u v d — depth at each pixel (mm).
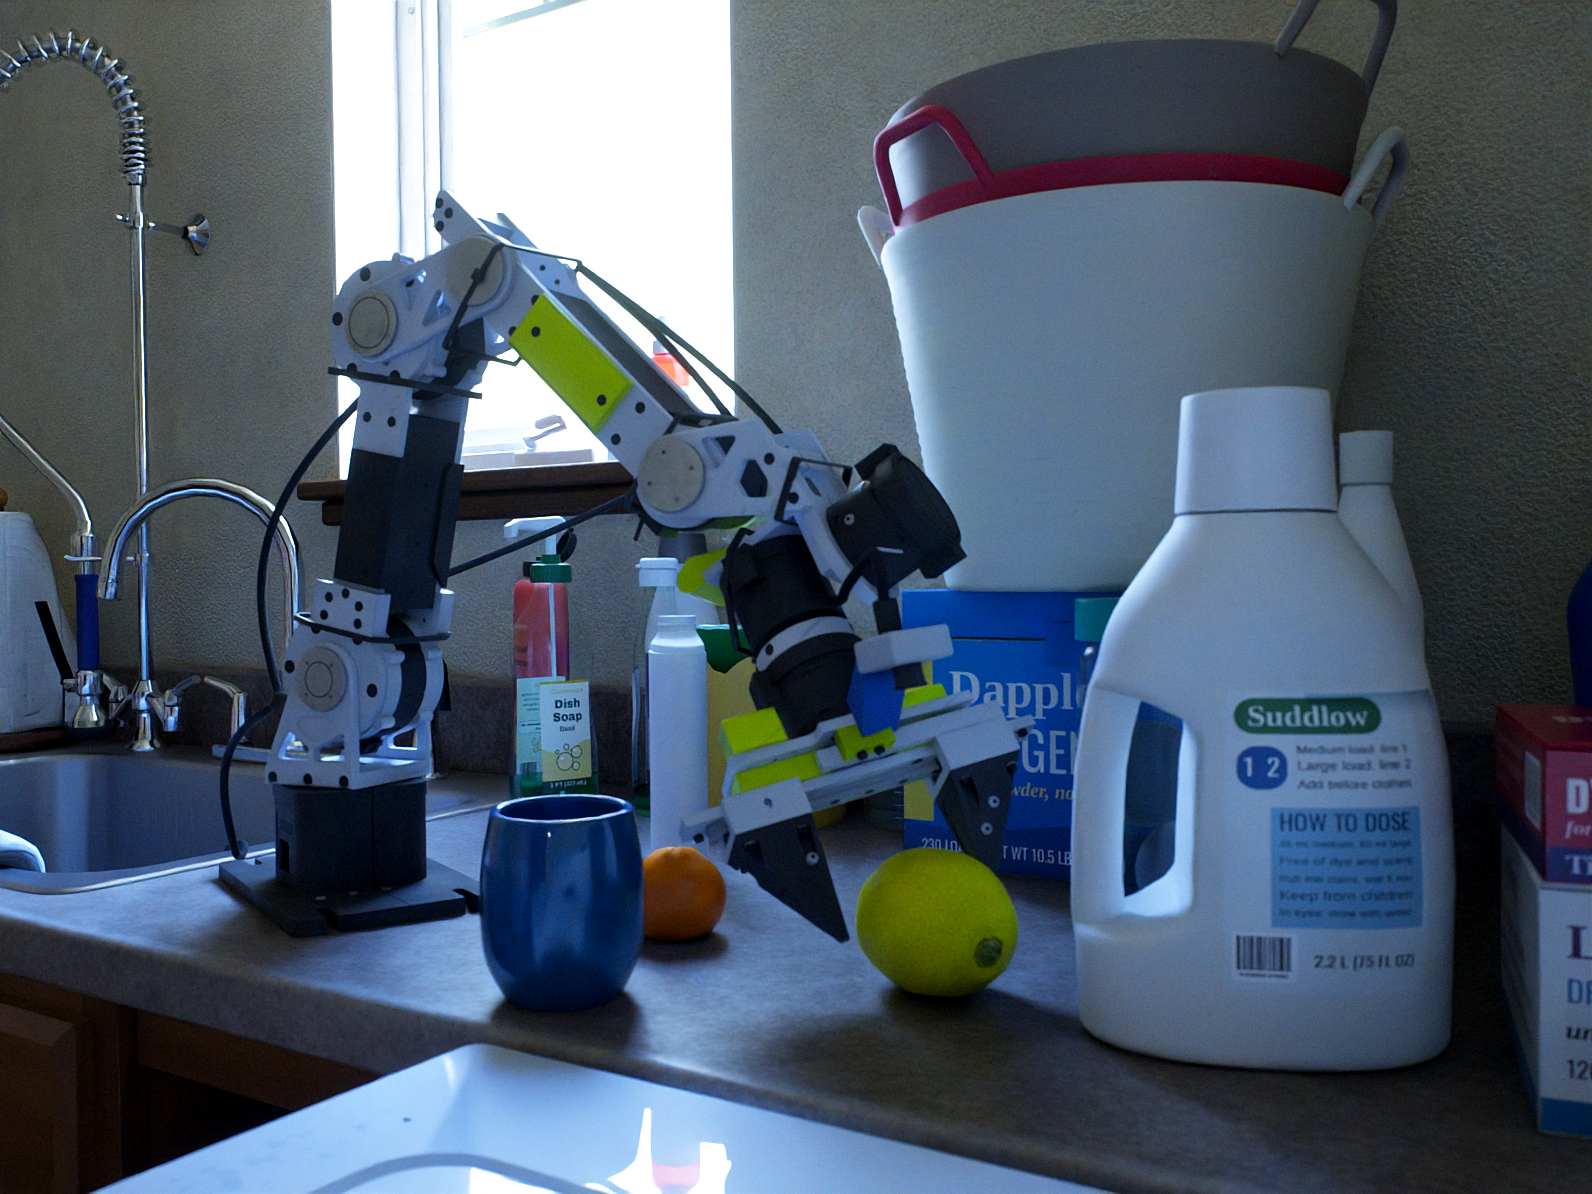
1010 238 826
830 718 732
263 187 1710
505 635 1508
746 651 790
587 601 1444
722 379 938
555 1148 501
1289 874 574
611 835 676
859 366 1263
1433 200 1004
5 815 1630
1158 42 790
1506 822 615
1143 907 639
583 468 1390
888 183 913
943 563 750
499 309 838
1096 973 614
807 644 750
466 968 750
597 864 668
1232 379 817
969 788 738
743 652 788
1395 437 1021
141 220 1701
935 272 873
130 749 1700
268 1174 481
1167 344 809
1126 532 833
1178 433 819
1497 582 987
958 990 668
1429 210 1005
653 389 824
